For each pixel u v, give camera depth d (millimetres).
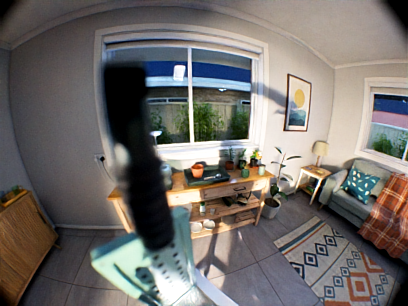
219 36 850
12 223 312
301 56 1079
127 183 64
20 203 439
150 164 67
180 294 186
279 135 1358
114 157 59
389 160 666
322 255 740
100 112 825
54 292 332
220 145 1296
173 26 732
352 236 771
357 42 515
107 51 712
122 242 86
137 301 545
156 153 73
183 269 164
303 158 1642
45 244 566
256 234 1178
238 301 574
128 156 59
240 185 1010
